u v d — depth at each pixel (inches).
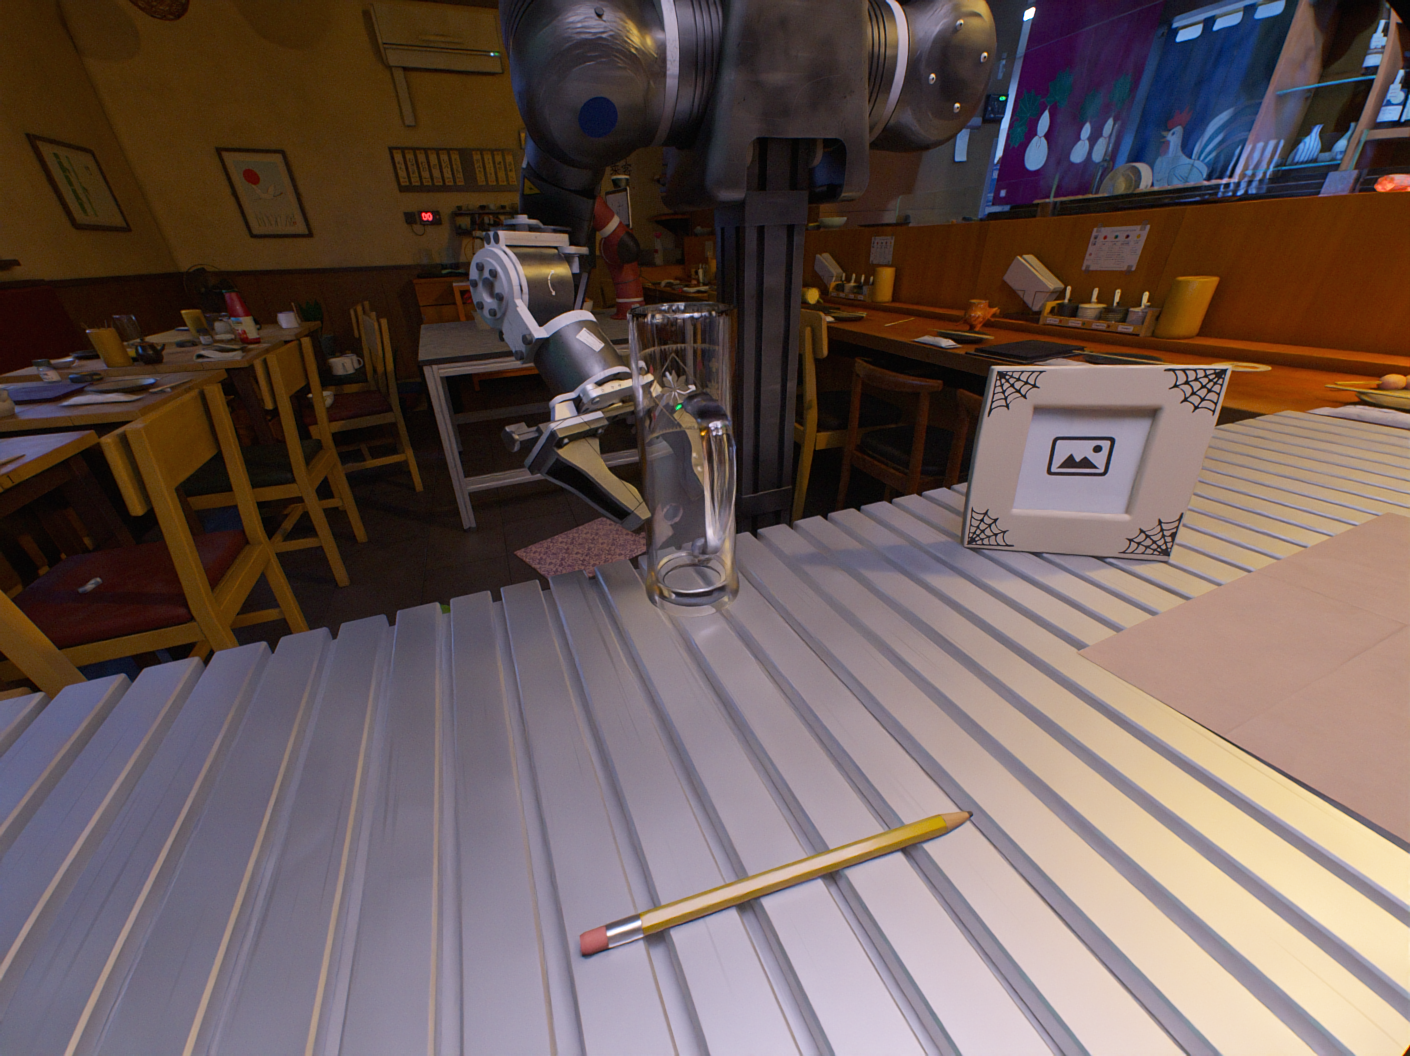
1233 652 13.35
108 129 151.18
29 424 56.68
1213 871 8.99
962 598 15.65
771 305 20.18
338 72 162.01
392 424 112.78
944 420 78.91
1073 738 11.31
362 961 8.26
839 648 13.98
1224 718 11.63
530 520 94.46
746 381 21.12
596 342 15.03
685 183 17.94
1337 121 108.85
